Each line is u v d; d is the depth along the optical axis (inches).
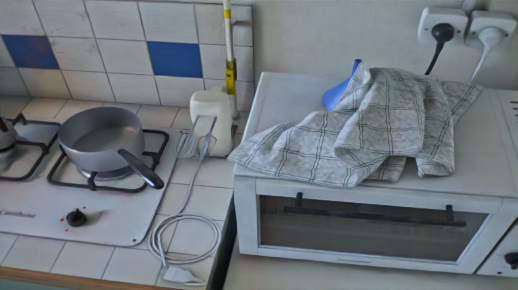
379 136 31.33
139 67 47.88
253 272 38.06
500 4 37.99
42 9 43.51
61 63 48.67
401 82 35.16
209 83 48.50
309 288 36.98
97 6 42.60
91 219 40.16
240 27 42.68
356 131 30.80
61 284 36.76
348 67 45.15
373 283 37.26
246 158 31.54
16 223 39.76
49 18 44.26
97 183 43.20
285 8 40.92
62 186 42.91
